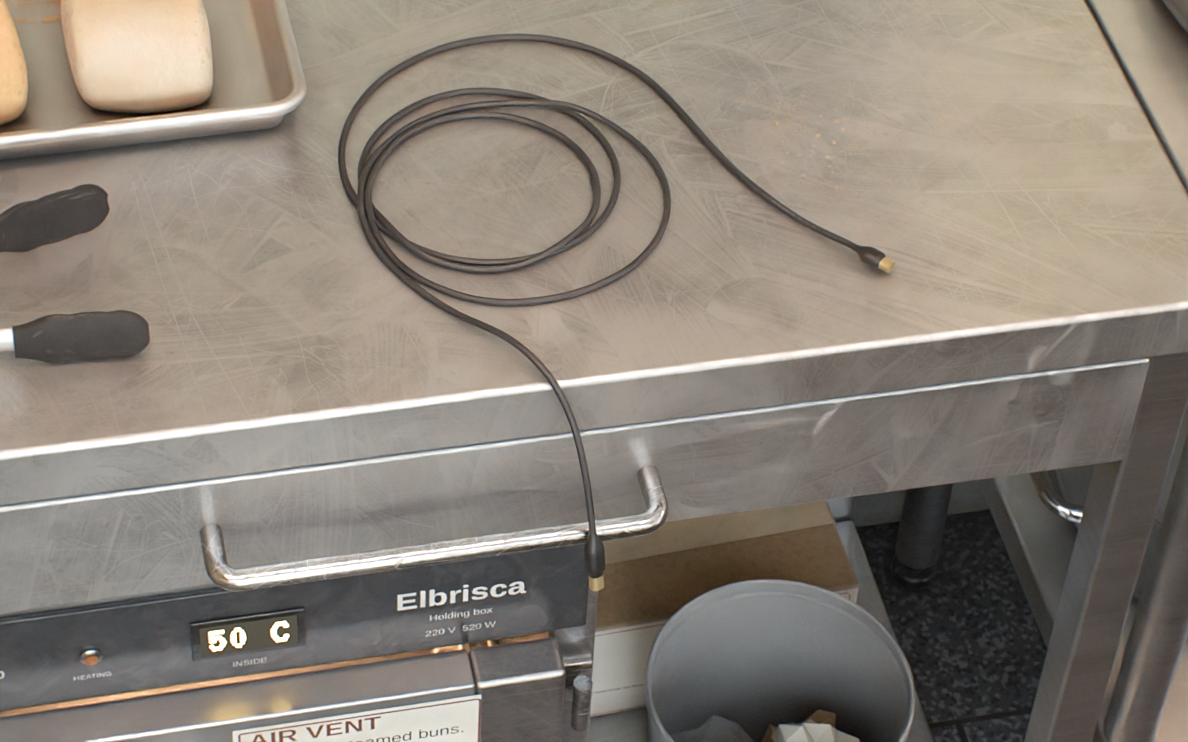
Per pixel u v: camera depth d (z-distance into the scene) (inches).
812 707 83.55
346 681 66.11
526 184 63.07
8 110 62.68
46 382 58.21
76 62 62.95
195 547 60.23
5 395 57.90
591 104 65.04
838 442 62.40
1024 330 60.87
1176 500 73.23
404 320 59.95
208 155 63.19
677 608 84.95
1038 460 64.37
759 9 67.71
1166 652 76.94
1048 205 63.43
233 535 60.22
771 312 60.67
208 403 58.03
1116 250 62.53
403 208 62.33
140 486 58.30
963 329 60.61
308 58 65.65
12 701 64.76
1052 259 62.23
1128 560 68.34
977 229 62.78
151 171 62.74
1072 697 71.94
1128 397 63.48
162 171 62.76
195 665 65.28
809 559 86.54
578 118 64.46
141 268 60.63
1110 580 68.76
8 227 60.02
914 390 61.76
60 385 58.17
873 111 65.35
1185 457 72.24
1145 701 78.45
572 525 60.27
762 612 81.43
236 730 65.43
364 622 65.53
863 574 91.92
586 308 60.47
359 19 66.71
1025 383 62.36
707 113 65.02
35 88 64.26
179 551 60.20
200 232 61.48
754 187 63.12
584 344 59.73
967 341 60.72
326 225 61.83
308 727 65.93
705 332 60.15
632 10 67.45
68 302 59.82
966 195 63.53
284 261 61.00
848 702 82.38
